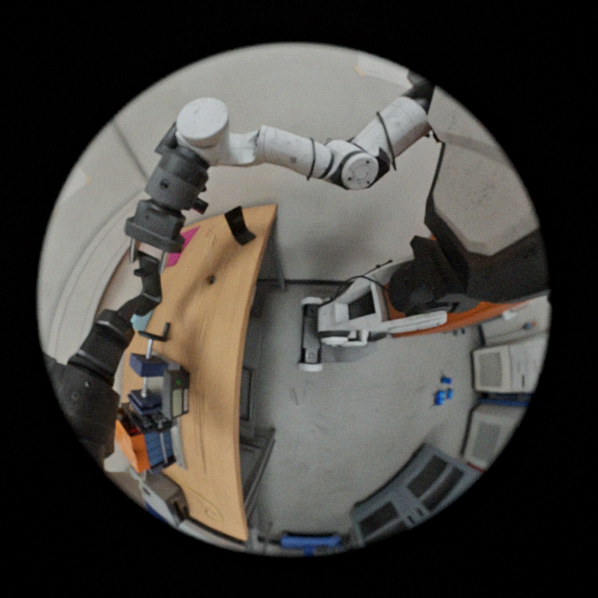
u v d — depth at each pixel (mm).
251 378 772
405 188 303
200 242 425
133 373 197
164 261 148
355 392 810
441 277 104
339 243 725
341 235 663
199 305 292
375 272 275
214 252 378
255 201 489
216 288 310
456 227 53
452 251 75
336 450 580
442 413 468
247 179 378
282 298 1219
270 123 167
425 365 779
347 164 119
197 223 528
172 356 233
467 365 588
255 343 883
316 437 665
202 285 320
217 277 326
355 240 680
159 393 174
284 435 690
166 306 303
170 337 257
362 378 853
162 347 244
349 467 461
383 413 677
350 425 682
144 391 133
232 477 95
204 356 234
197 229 483
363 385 826
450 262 93
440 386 627
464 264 58
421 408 593
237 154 118
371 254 767
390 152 89
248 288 300
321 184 400
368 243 681
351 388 830
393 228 529
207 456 119
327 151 118
